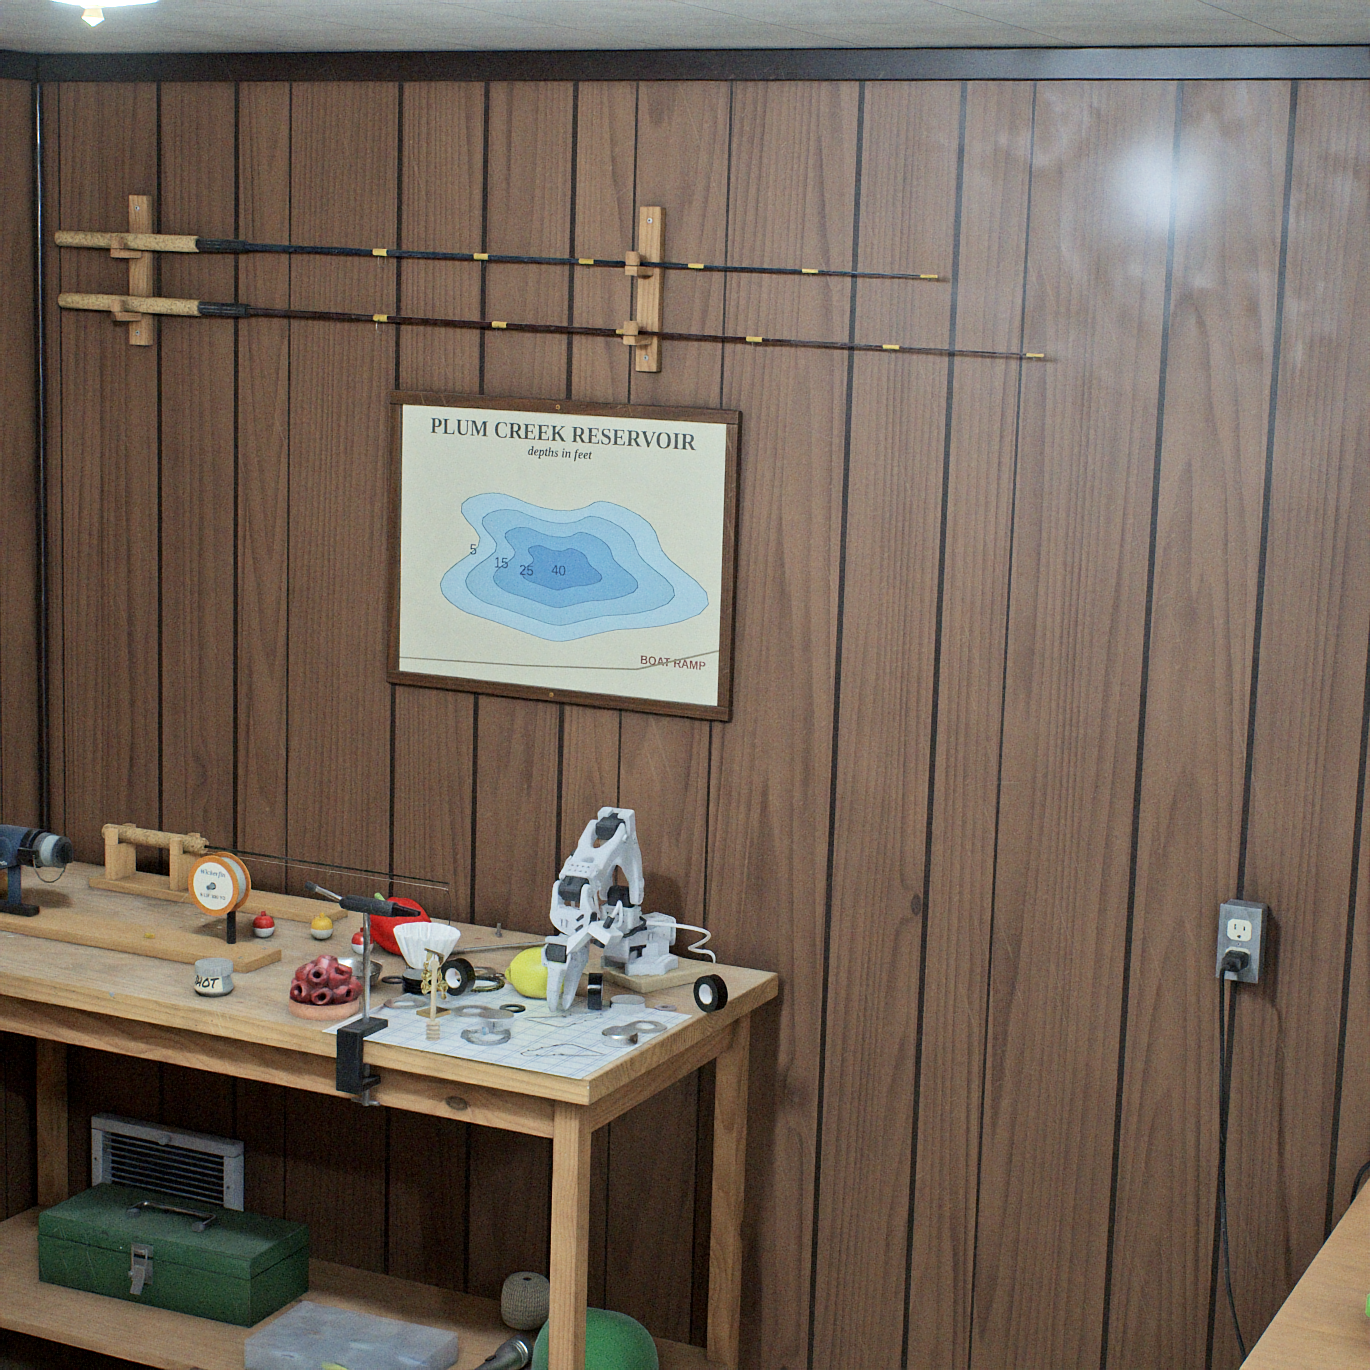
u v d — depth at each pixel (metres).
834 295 3.702
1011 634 3.654
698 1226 4.006
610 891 3.741
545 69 3.842
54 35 3.857
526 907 4.065
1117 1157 3.689
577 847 4.010
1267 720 3.510
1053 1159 3.733
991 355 3.612
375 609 4.114
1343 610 3.446
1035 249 3.564
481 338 3.964
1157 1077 3.647
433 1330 4.004
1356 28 3.128
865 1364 3.911
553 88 3.854
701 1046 3.738
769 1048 3.910
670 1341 3.991
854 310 3.692
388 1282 4.185
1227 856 3.560
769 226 3.732
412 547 4.061
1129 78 3.464
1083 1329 3.747
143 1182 4.471
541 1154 4.114
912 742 3.742
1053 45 3.492
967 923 3.742
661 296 3.813
